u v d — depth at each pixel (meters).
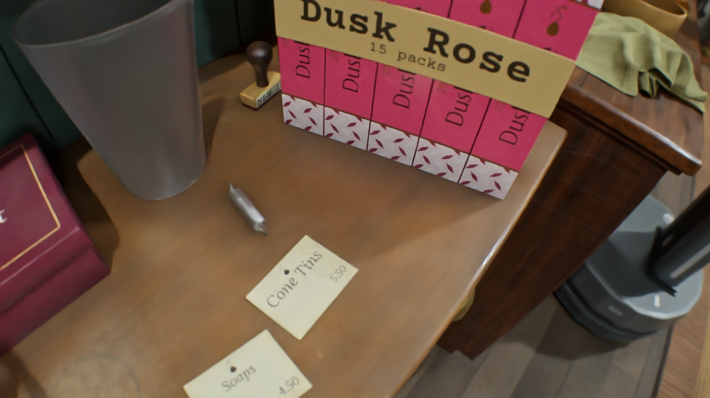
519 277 0.672
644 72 0.412
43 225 0.221
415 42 0.266
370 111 0.332
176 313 0.258
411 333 0.260
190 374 0.232
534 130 0.275
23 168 0.251
